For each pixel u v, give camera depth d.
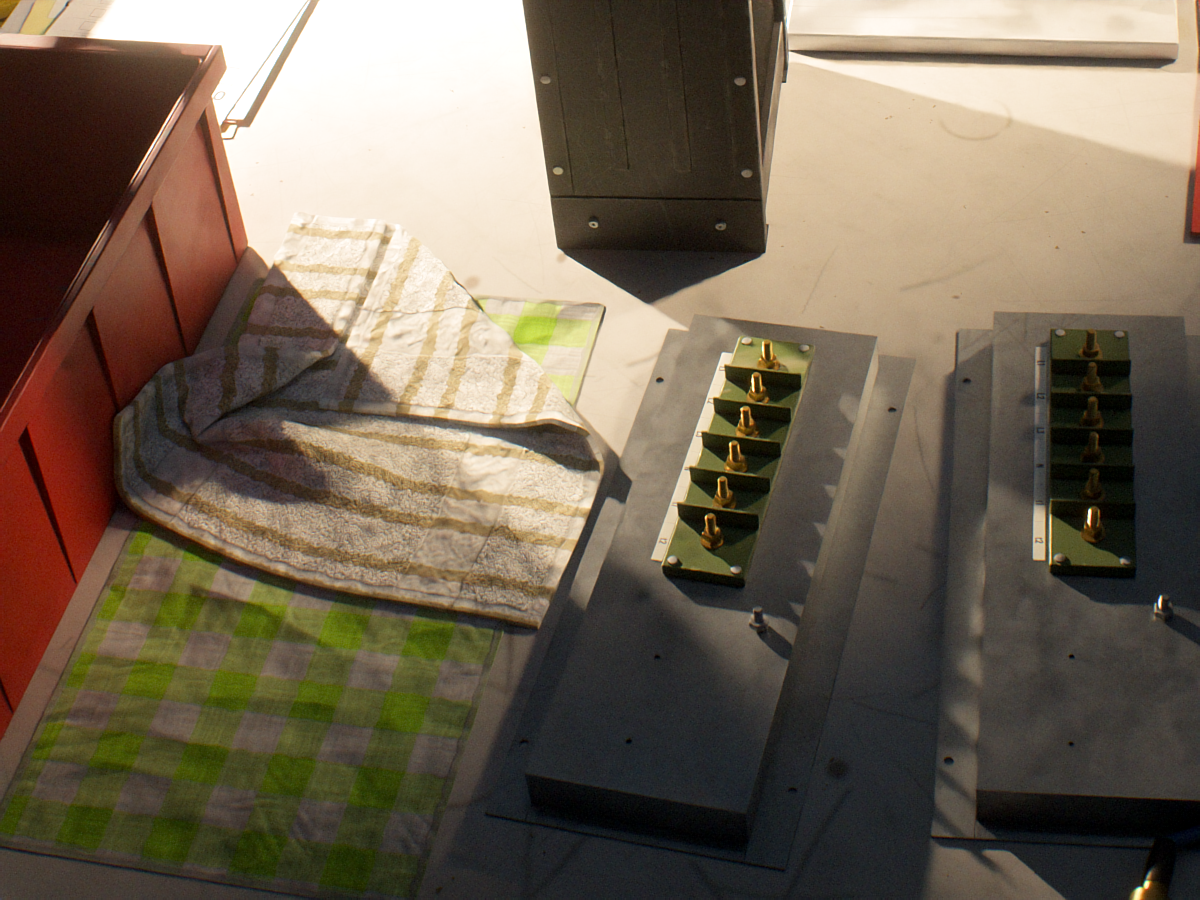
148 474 1.430
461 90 1.757
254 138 1.732
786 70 1.731
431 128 1.720
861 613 1.287
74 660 1.313
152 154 1.446
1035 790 1.137
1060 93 1.675
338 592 1.338
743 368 1.398
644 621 1.262
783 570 1.282
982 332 1.468
